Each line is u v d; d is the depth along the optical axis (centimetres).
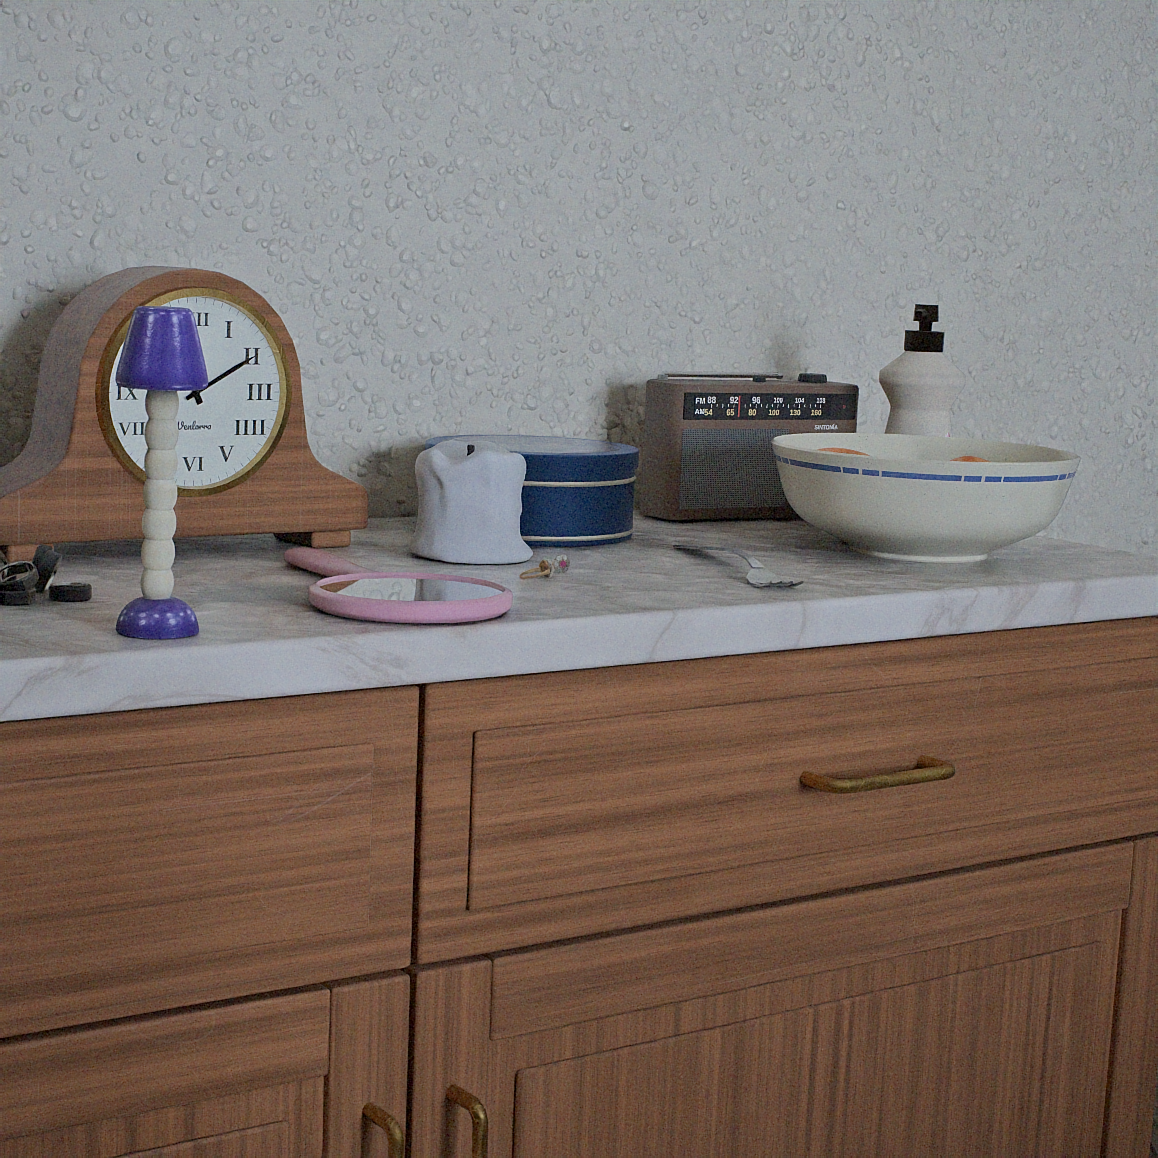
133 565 131.9
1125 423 208.1
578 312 169.0
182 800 107.9
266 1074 113.6
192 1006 111.6
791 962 134.6
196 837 108.7
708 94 173.2
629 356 172.5
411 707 115.5
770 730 130.1
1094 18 197.6
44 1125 106.5
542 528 147.8
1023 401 199.4
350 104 154.8
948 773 134.7
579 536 148.8
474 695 117.7
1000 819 143.2
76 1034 107.0
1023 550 157.6
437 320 161.7
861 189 184.1
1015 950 147.7
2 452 143.6
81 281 145.1
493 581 131.7
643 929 127.8
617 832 124.4
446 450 141.2
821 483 146.6
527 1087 124.1
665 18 169.7
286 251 153.6
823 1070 137.9
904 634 134.4
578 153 166.8
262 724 110.4
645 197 171.1
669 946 128.5
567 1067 125.6
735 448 166.3
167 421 107.5
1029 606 140.7
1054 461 155.6
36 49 140.9
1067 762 146.3
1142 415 209.4
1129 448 208.9
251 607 118.6
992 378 196.6
